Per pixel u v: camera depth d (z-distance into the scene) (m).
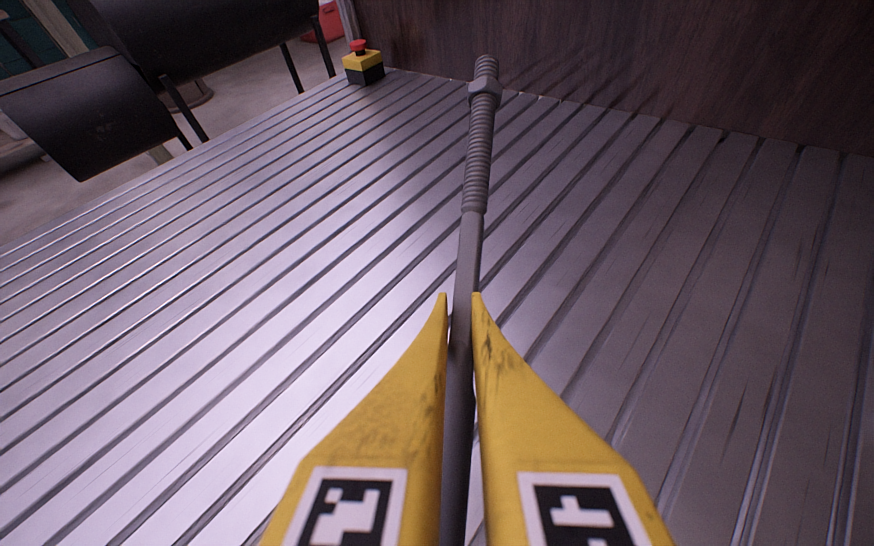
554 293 0.380
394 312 0.391
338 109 0.767
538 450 0.064
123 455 0.325
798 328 0.330
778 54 0.448
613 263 0.396
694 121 0.552
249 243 0.504
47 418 0.365
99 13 1.163
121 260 0.517
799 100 0.463
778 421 0.277
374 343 0.370
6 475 0.327
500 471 0.061
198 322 0.419
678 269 0.380
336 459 0.064
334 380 0.347
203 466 0.321
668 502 0.257
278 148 0.684
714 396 0.293
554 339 0.345
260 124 0.768
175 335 0.411
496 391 0.081
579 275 0.392
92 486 0.311
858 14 0.390
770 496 0.246
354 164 0.608
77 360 0.405
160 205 0.603
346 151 0.641
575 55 0.600
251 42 1.543
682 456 0.278
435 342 0.104
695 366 0.311
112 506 0.298
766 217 0.411
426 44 0.778
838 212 0.402
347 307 0.405
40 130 1.187
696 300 0.353
